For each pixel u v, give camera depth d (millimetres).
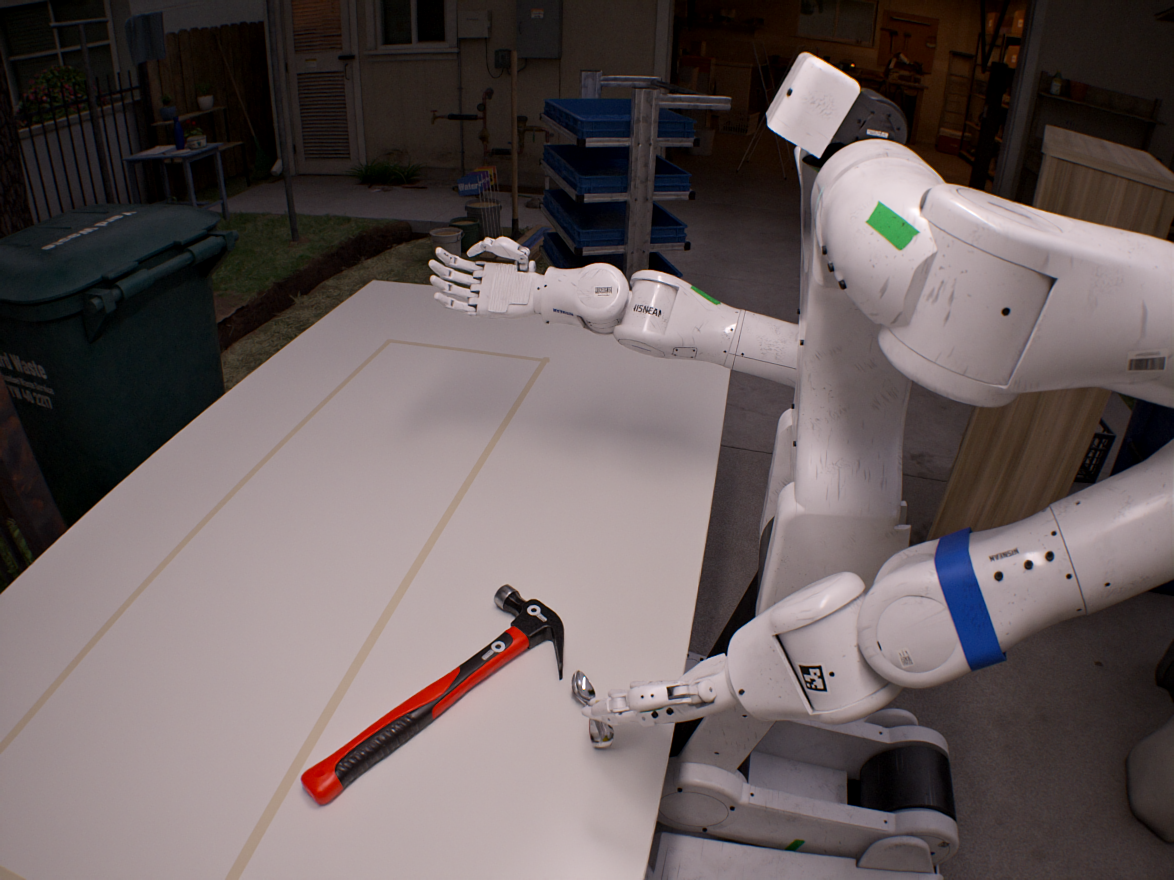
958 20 8715
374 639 783
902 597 431
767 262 4340
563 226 2555
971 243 326
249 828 574
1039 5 4046
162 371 1649
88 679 692
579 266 2748
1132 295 302
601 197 2276
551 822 606
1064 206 1357
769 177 6527
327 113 5903
